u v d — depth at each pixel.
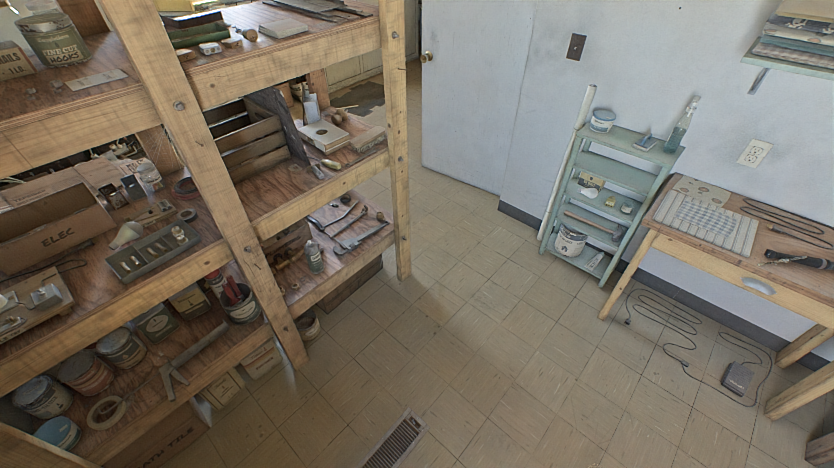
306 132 1.613
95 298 1.044
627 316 2.069
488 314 2.089
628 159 1.912
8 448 0.986
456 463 1.555
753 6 1.330
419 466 1.549
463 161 2.872
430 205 2.799
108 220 1.236
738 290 1.878
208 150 1.013
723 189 1.673
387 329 2.026
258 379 1.829
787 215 1.543
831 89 1.306
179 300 1.496
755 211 1.563
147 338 1.523
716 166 1.663
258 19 1.246
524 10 2.004
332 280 1.785
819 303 1.289
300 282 1.728
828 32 1.079
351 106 4.018
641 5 1.546
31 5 0.966
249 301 1.514
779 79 1.382
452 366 1.867
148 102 0.890
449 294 2.193
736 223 1.493
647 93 1.699
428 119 2.836
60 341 0.993
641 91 1.711
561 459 1.562
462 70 2.428
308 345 1.961
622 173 1.862
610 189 2.065
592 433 1.634
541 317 2.071
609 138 1.765
